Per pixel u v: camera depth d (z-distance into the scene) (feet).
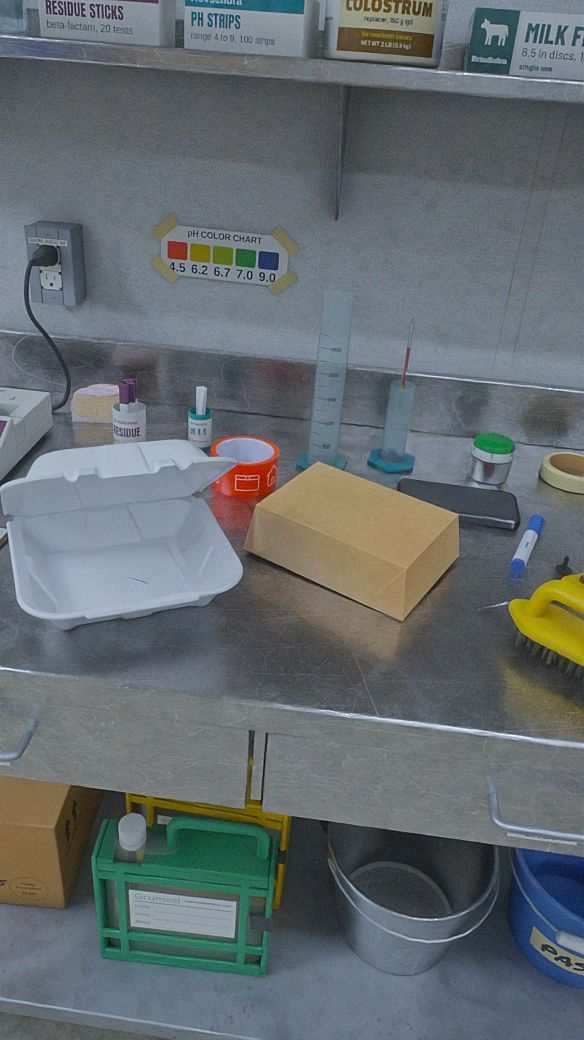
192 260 3.959
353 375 4.099
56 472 2.400
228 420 4.175
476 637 2.704
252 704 2.360
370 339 4.077
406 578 2.689
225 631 2.636
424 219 3.750
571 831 2.384
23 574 2.603
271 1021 3.597
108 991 3.661
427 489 3.558
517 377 4.095
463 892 4.002
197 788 2.635
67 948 3.821
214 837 3.520
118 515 3.043
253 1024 3.580
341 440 4.054
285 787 2.584
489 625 2.769
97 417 4.017
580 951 3.432
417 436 4.168
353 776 2.521
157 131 3.685
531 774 2.427
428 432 4.217
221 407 4.276
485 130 3.530
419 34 2.797
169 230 3.895
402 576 2.686
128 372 4.233
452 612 2.820
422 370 4.131
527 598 2.869
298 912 4.069
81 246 3.954
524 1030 3.641
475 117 3.508
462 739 2.332
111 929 3.672
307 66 2.710
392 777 2.503
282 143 3.651
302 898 4.139
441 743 2.350
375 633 2.684
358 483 3.139
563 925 3.566
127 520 3.054
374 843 4.267
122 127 3.693
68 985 3.671
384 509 2.985
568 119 3.474
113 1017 3.567
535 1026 3.660
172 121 3.656
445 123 3.534
